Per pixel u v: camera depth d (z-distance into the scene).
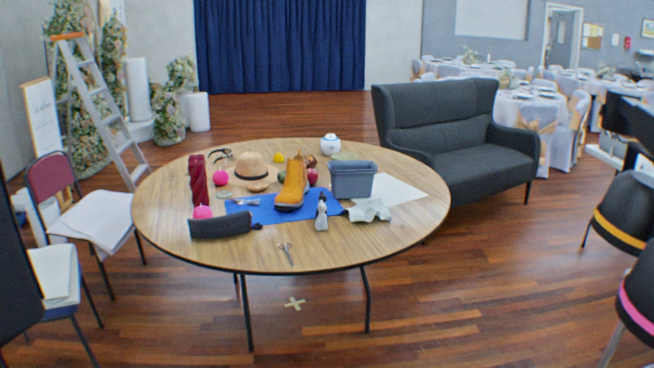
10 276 0.365
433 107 3.252
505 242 2.808
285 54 7.729
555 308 2.105
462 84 3.425
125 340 1.861
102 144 4.153
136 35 7.324
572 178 3.949
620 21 8.218
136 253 2.629
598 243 2.734
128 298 2.179
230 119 6.053
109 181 3.801
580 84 5.593
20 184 3.688
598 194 3.565
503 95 4.180
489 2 7.955
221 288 2.325
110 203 2.253
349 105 6.949
